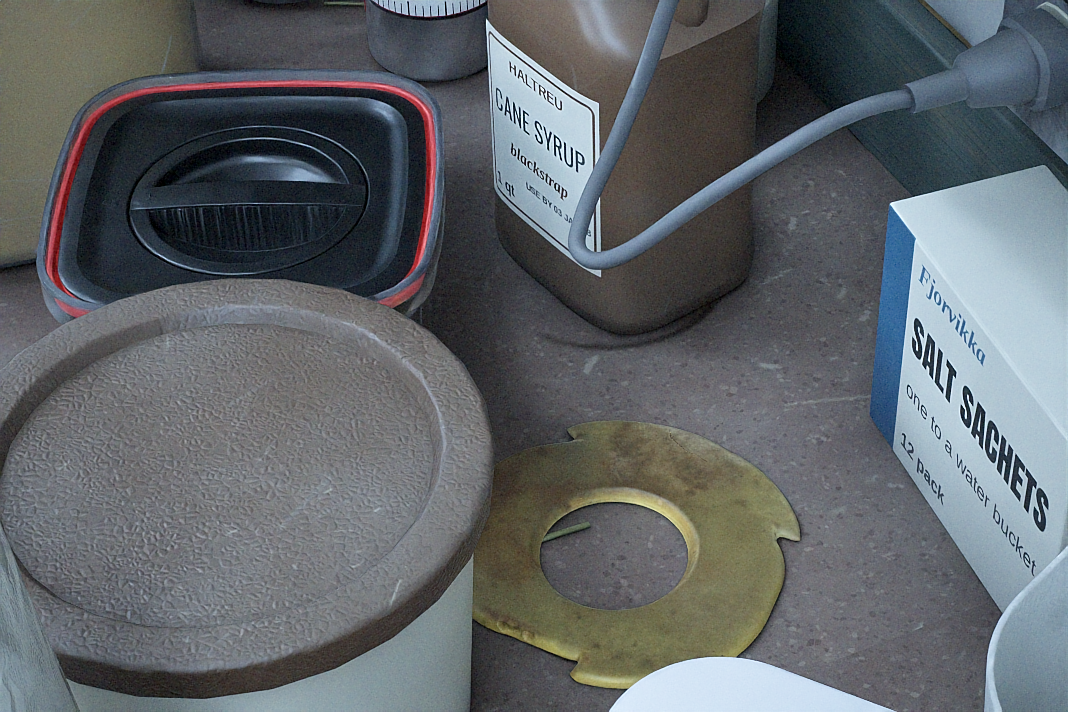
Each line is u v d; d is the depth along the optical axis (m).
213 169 0.844
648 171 0.828
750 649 0.766
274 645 0.608
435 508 0.644
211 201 0.811
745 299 0.898
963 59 0.724
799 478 0.824
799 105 0.991
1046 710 0.663
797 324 0.886
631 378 0.866
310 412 0.682
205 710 0.625
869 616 0.775
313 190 0.815
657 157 0.826
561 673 0.760
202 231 0.818
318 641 0.610
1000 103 0.727
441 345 0.695
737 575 0.784
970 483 0.772
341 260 0.789
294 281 0.719
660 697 0.434
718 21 0.807
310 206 0.810
